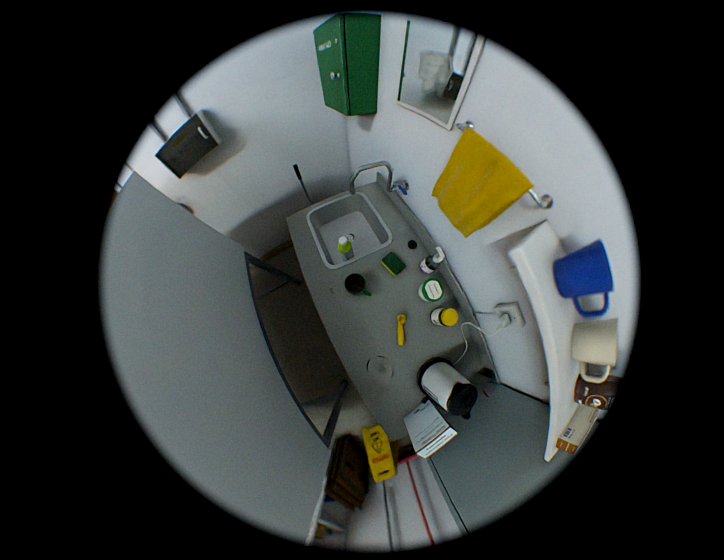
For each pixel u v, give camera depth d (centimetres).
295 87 30.9
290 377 127.5
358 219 83.3
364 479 70.1
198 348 23.3
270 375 47.5
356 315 57.8
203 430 10.7
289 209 115.7
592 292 5.9
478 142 16.9
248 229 106.0
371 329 56.5
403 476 67.0
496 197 21.0
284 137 57.0
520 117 8.1
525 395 29.3
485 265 38.8
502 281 34.2
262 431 26.2
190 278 28.2
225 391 24.5
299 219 68.4
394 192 64.6
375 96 31.9
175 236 23.2
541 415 16.2
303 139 64.7
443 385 36.6
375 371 52.5
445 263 56.0
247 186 72.2
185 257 27.3
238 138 40.6
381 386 51.0
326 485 46.6
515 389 35.0
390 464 65.3
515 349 34.3
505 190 18.3
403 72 16.4
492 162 17.3
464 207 29.7
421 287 56.2
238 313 47.5
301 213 69.3
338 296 59.5
